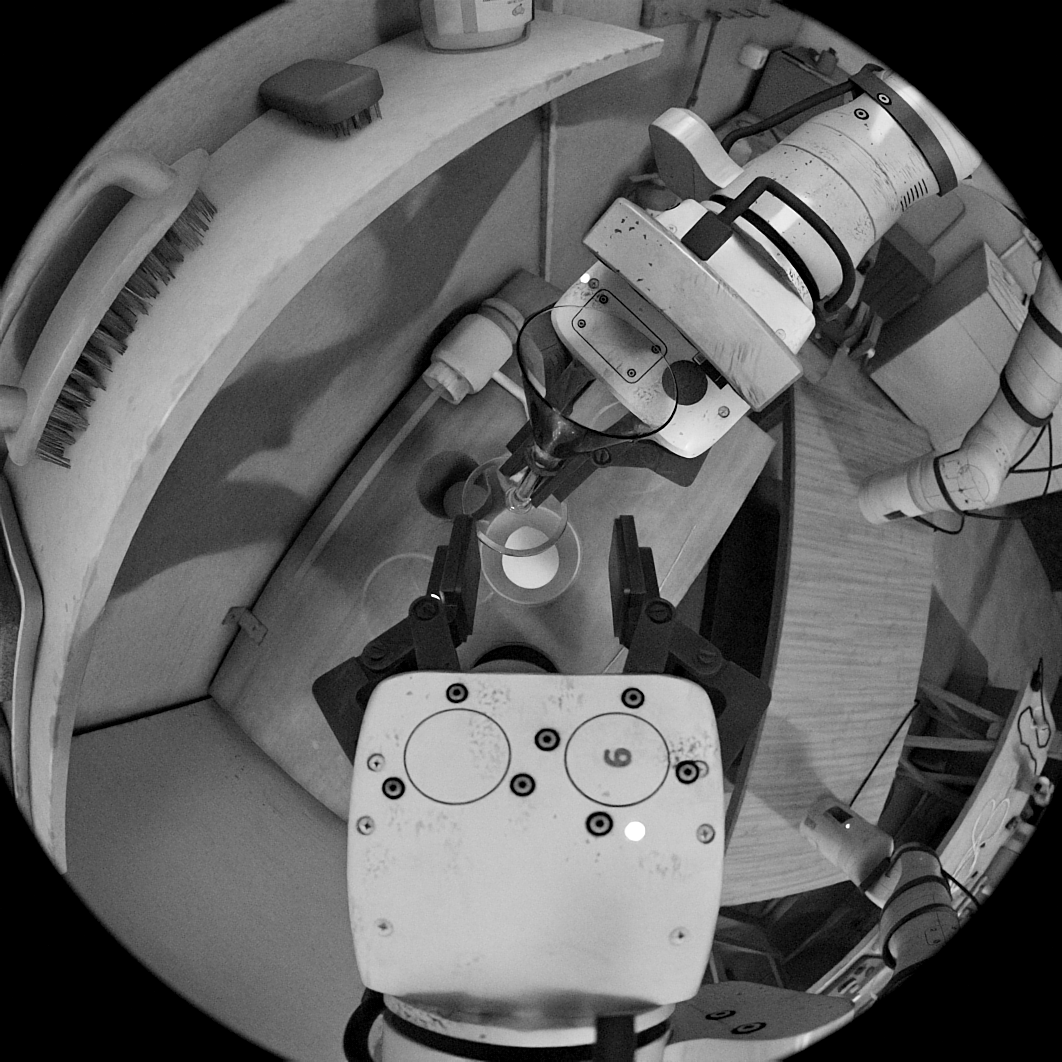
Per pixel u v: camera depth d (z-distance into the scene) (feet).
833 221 0.429
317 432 1.606
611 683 0.401
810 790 2.058
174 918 0.621
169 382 0.417
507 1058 0.223
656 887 0.259
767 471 4.764
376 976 0.203
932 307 3.415
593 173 1.873
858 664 2.147
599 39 0.517
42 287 0.326
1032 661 4.364
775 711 2.126
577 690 0.396
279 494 1.619
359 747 0.360
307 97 0.357
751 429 1.934
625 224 0.445
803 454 2.291
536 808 0.309
